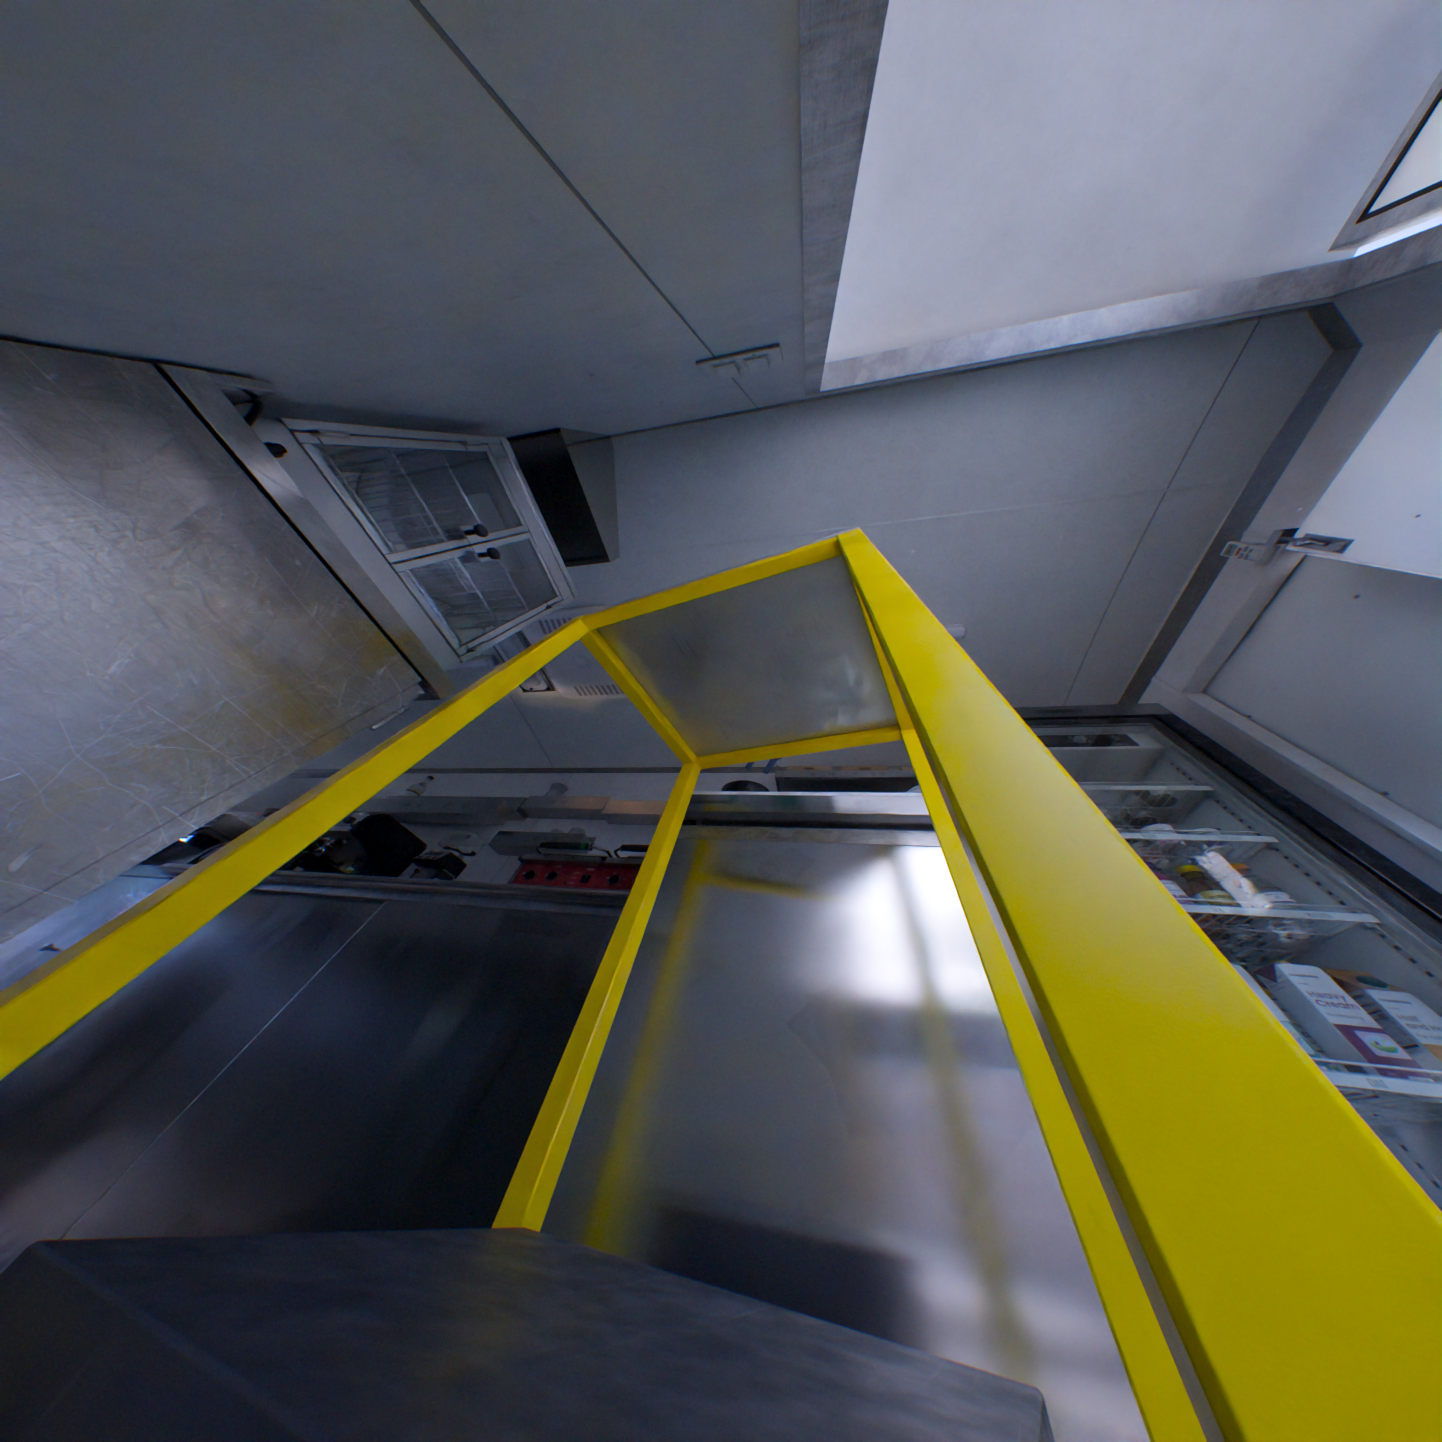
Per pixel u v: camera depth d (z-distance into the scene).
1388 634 0.948
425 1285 0.183
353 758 2.769
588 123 0.198
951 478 1.255
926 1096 0.457
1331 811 1.019
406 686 0.565
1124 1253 0.243
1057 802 0.101
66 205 0.200
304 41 0.149
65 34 0.137
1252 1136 0.052
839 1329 0.223
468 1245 0.244
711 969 0.606
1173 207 0.816
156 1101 0.904
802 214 0.289
